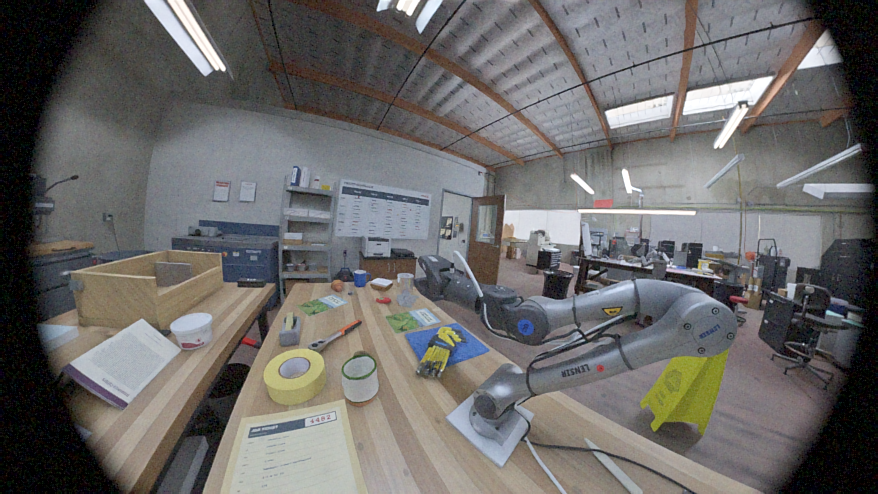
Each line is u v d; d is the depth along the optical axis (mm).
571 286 4021
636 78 2703
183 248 964
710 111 2322
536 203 9229
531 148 8143
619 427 206
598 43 2303
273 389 220
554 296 2749
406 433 242
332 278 2574
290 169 2104
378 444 208
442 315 801
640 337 142
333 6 1908
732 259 2483
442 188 3765
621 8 1450
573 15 1911
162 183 972
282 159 2016
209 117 1265
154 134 790
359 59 3480
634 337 150
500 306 280
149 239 882
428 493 136
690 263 2740
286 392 229
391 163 3071
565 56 2893
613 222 5991
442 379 409
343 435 206
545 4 1870
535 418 279
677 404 477
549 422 263
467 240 4431
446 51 3353
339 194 2577
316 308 659
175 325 204
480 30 2702
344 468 149
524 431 244
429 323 709
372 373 311
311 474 122
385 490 131
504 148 8561
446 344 530
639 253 3048
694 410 408
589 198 6829
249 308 499
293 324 468
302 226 2278
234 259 1345
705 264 2331
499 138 7643
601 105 4116
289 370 304
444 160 3749
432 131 7603
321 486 111
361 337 545
